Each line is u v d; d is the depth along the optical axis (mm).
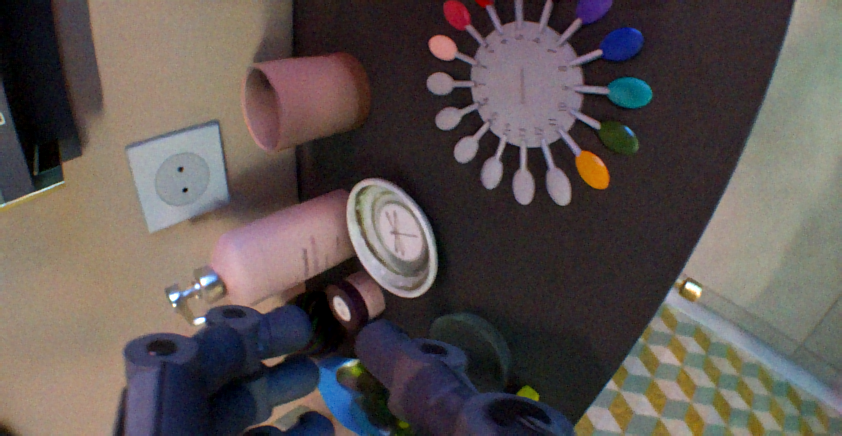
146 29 248
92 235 288
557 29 178
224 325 96
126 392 70
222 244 289
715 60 132
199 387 73
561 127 194
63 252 272
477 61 214
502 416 67
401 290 317
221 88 318
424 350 102
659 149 164
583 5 160
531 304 254
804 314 714
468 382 93
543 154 211
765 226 748
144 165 291
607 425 649
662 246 179
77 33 212
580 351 238
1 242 227
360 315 362
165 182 311
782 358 763
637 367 763
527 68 195
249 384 109
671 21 139
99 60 234
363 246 340
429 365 95
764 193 729
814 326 698
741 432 615
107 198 286
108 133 264
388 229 322
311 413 128
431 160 273
